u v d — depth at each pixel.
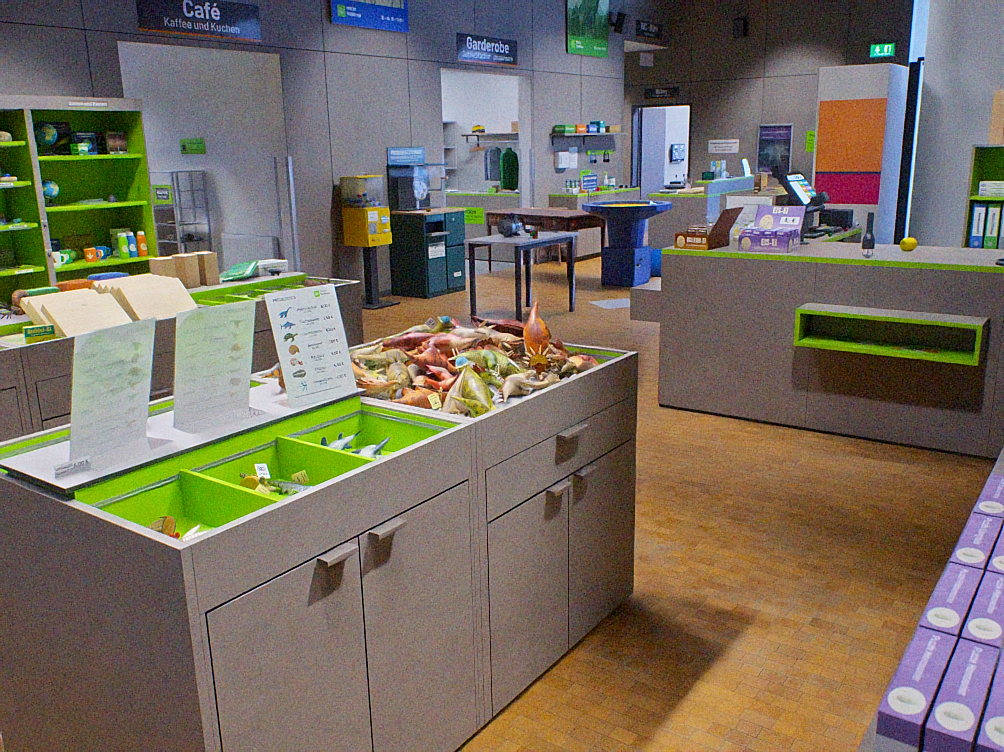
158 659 1.683
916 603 3.066
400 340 2.919
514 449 2.385
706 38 13.886
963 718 0.906
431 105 9.751
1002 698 0.937
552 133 11.777
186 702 1.656
